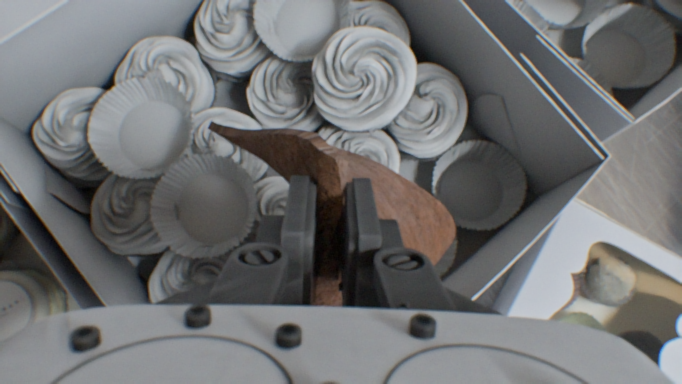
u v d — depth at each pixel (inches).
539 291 14.36
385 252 4.94
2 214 14.25
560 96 14.08
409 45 16.84
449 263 15.39
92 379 2.85
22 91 14.35
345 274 5.61
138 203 14.39
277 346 3.11
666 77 16.41
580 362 3.20
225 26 15.38
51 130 14.89
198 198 14.52
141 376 2.86
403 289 4.38
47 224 11.86
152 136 14.82
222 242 14.36
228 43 15.59
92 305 12.21
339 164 6.03
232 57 15.46
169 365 2.94
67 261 12.83
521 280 14.68
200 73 15.35
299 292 4.93
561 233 14.68
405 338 3.27
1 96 14.02
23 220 12.26
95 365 2.96
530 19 17.17
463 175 16.62
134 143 14.83
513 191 16.27
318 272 6.33
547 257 14.54
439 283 4.49
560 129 13.07
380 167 10.07
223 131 8.72
